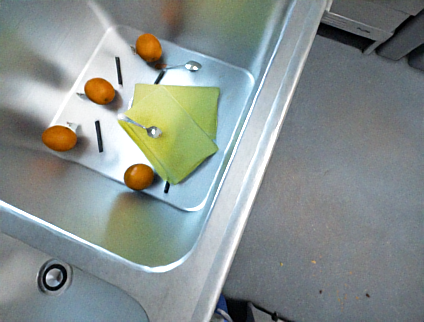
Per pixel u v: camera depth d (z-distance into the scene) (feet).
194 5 1.372
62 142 1.482
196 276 0.572
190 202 1.576
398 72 3.974
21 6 1.225
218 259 0.578
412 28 3.334
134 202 1.223
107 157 1.645
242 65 1.758
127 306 1.435
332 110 3.819
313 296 3.204
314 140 3.704
